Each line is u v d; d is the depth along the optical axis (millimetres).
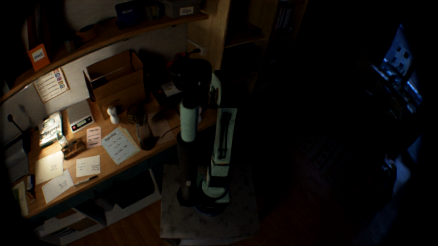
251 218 827
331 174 1869
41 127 835
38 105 848
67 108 1022
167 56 1348
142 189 1355
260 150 2021
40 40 534
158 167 1080
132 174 956
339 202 1639
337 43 2646
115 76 1085
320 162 1970
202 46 1189
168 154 1051
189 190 576
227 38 1114
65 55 619
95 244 1169
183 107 320
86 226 1151
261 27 1270
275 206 1619
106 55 1022
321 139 2199
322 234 1411
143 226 1383
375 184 1337
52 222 881
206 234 761
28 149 740
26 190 610
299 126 2012
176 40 1295
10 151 642
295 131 2092
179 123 1048
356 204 1604
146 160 954
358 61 2436
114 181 891
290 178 1823
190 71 307
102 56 1007
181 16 902
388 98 1898
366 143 2238
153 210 1493
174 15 872
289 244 1366
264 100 2075
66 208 748
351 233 1377
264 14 1188
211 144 1315
